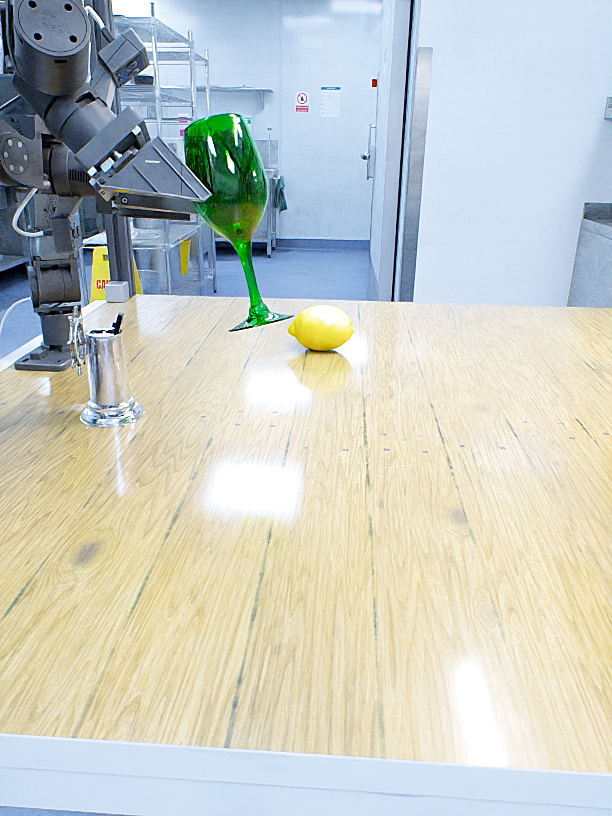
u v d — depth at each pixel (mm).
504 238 2673
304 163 7210
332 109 6987
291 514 587
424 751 361
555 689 403
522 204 2620
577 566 521
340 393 871
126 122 604
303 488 632
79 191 764
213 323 1191
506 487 639
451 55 2437
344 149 7135
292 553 532
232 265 6545
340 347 1064
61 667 414
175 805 395
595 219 2575
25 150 695
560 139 2525
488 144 2544
